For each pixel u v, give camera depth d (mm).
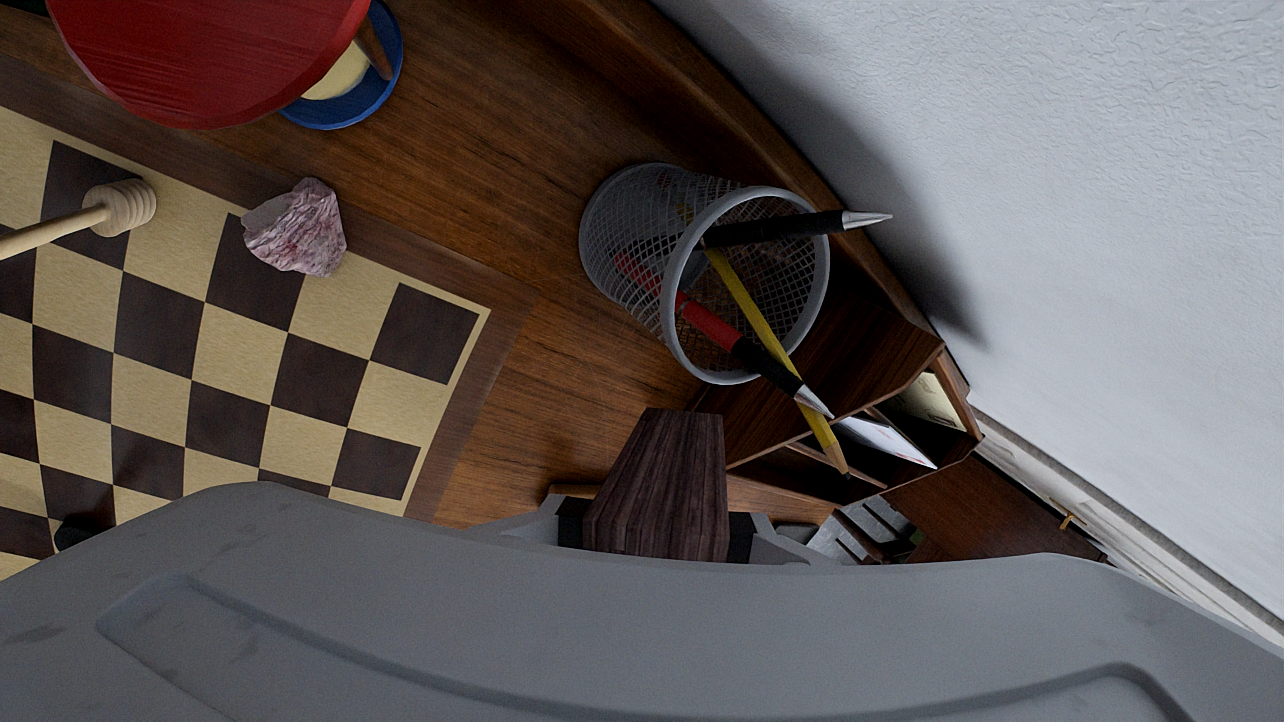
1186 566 308
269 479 194
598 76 190
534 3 138
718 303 292
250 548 52
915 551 1496
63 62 73
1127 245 89
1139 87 50
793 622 57
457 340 219
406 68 150
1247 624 363
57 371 111
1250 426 92
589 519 96
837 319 258
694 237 144
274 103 56
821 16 99
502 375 242
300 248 142
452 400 233
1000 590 60
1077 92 64
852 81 120
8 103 66
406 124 161
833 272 318
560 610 56
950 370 227
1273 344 62
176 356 145
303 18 51
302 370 183
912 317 313
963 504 1420
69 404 118
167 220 122
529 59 172
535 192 204
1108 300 119
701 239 194
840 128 154
